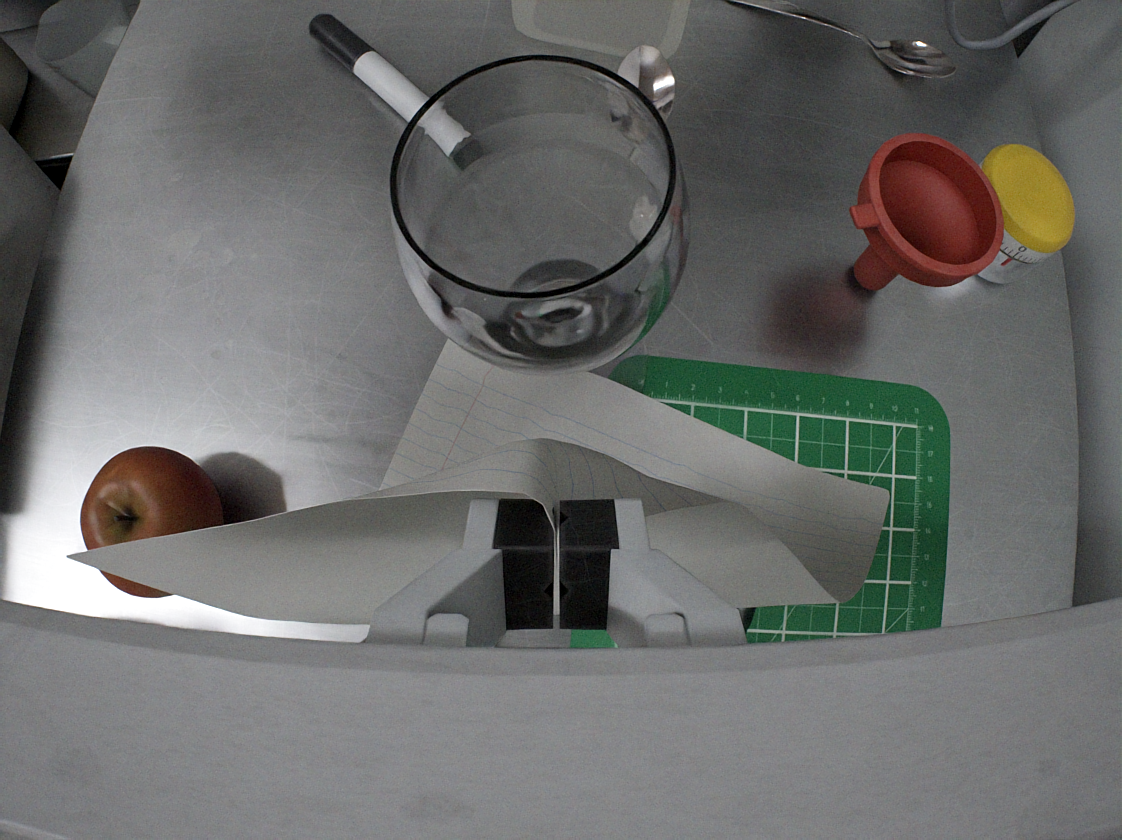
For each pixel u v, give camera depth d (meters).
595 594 0.125
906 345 0.357
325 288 0.368
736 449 0.345
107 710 0.075
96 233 0.379
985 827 0.060
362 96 0.389
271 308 0.367
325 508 0.162
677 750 0.074
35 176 0.404
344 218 0.375
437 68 0.391
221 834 0.063
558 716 0.079
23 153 0.388
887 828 0.062
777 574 0.222
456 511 0.197
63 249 0.378
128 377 0.362
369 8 0.402
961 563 0.336
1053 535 0.336
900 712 0.076
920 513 0.338
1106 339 0.390
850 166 0.376
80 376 0.363
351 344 0.362
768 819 0.066
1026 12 0.476
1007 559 0.335
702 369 0.353
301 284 0.369
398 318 0.364
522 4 0.362
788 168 0.376
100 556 0.224
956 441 0.347
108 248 0.377
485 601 0.120
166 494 0.288
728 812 0.067
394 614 0.105
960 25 0.398
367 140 0.383
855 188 0.373
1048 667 0.078
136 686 0.079
